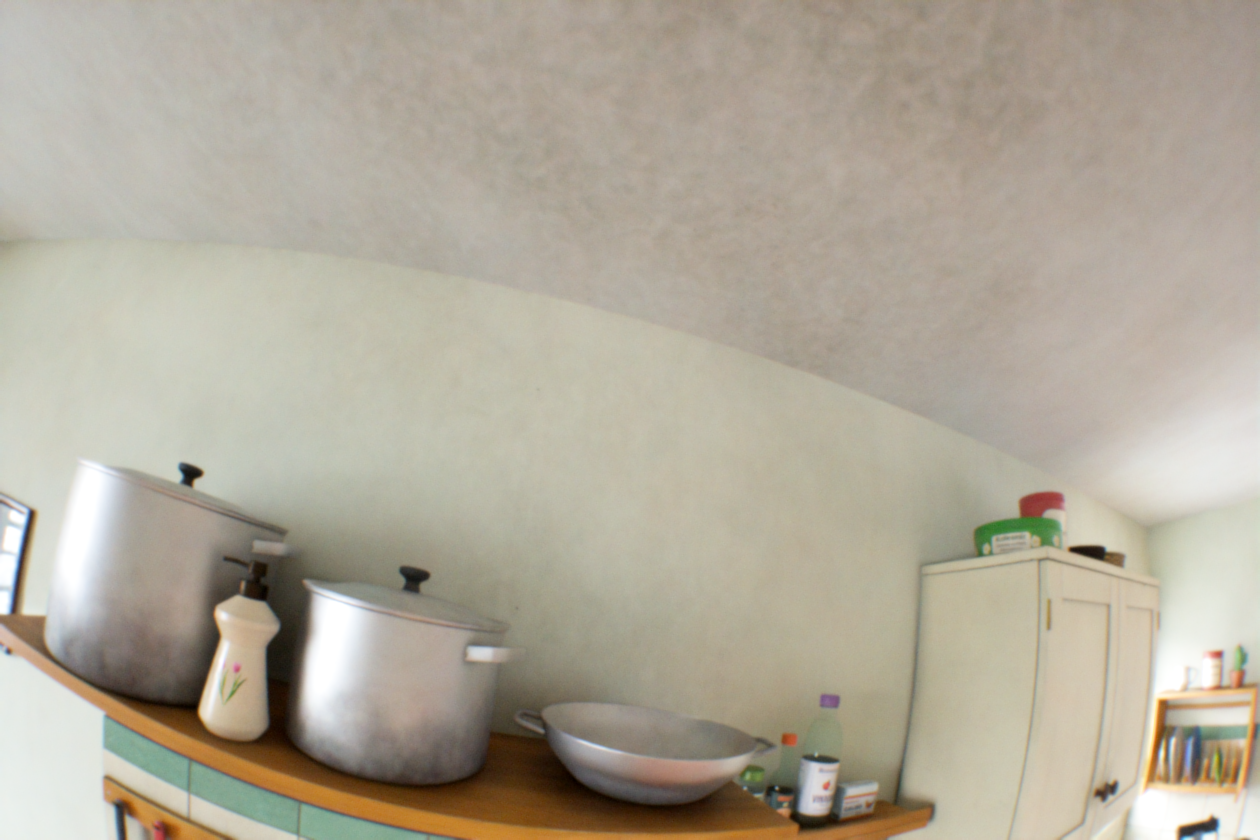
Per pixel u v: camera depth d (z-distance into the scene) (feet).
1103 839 2.692
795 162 1.512
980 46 0.806
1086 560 1.924
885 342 2.440
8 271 1.707
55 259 1.881
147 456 1.886
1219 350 1.244
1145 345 1.591
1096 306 1.558
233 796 1.576
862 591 2.636
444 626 1.343
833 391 2.959
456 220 2.108
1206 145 0.509
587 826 1.170
